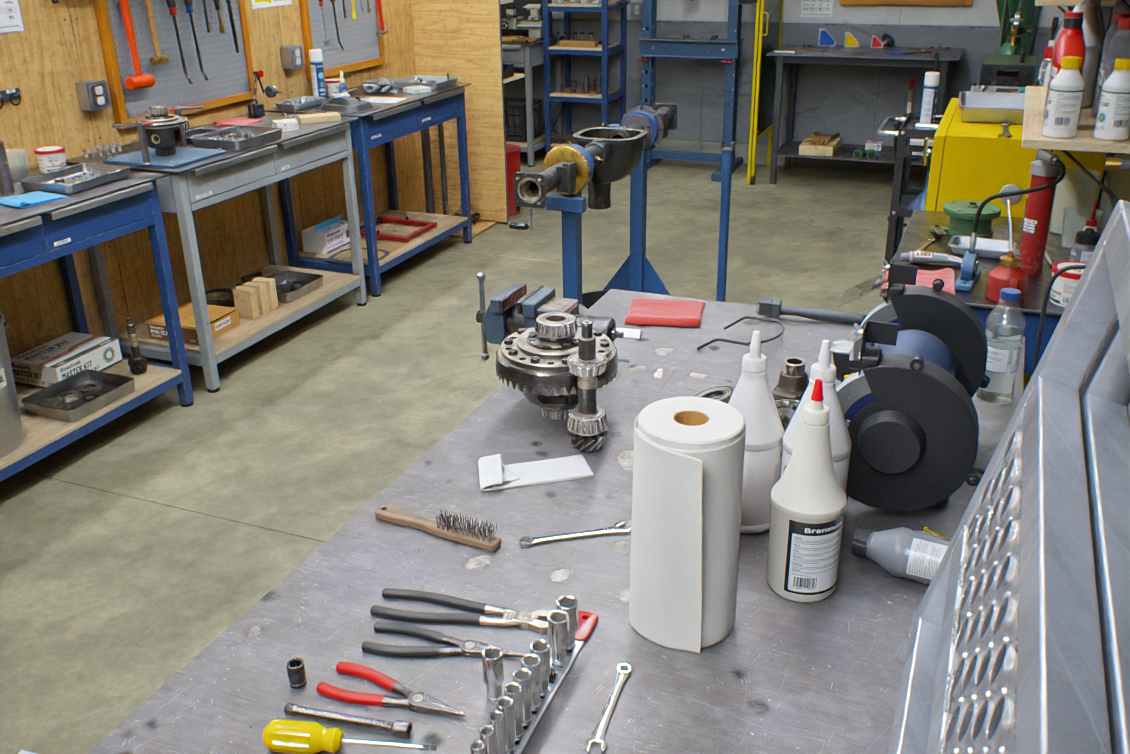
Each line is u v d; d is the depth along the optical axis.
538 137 8.181
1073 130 2.194
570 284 4.064
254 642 1.281
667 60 7.867
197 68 4.551
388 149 6.031
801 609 1.324
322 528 3.220
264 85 5.008
